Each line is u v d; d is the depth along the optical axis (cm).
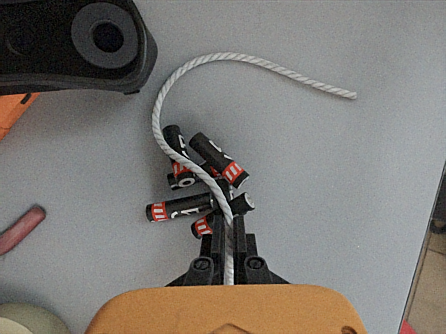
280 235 21.4
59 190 21.5
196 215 21.5
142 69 16.8
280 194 21.6
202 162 20.8
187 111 21.9
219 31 22.2
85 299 21.1
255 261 14.4
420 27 22.3
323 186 21.6
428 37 22.3
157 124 20.5
